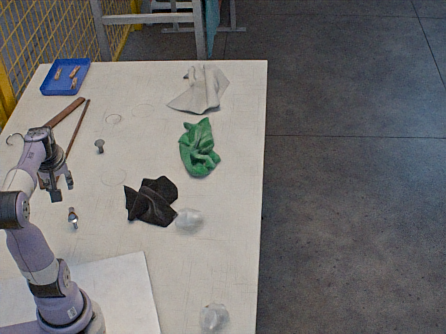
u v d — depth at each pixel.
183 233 1.463
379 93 3.135
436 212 2.471
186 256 1.408
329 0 3.978
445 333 2.027
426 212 2.476
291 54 3.474
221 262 1.387
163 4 3.817
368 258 2.318
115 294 1.317
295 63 3.399
